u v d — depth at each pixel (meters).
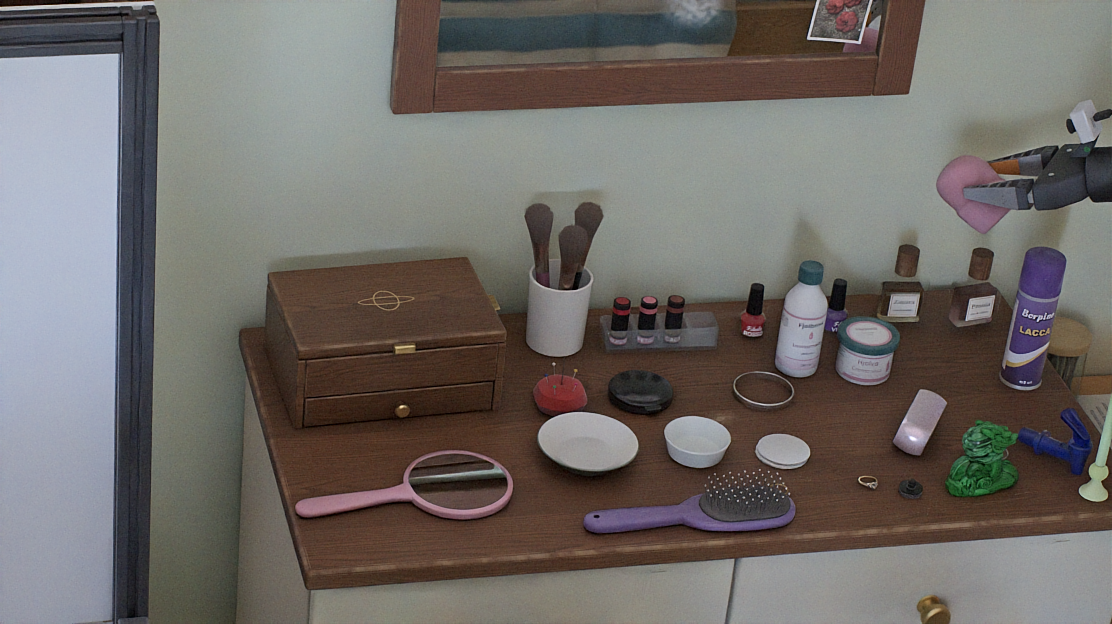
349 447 2.992
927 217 3.321
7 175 2.356
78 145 2.357
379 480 2.944
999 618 3.053
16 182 2.362
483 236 3.203
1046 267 3.098
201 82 3.023
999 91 3.247
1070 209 3.359
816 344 3.149
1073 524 2.983
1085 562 3.036
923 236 3.334
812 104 3.202
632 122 3.164
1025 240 3.369
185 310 3.172
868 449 3.057
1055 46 3.230
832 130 3.227
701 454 2.981
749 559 2.933
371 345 2.981
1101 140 3.314
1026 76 3.244
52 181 2.369
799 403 3.126
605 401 3.102
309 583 2.809
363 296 3.058
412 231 3.180
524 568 2.856
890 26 3.142
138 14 2.285
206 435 3.269
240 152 3.079
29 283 2.417
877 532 2.932
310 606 2.860
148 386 2.465
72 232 2.400
